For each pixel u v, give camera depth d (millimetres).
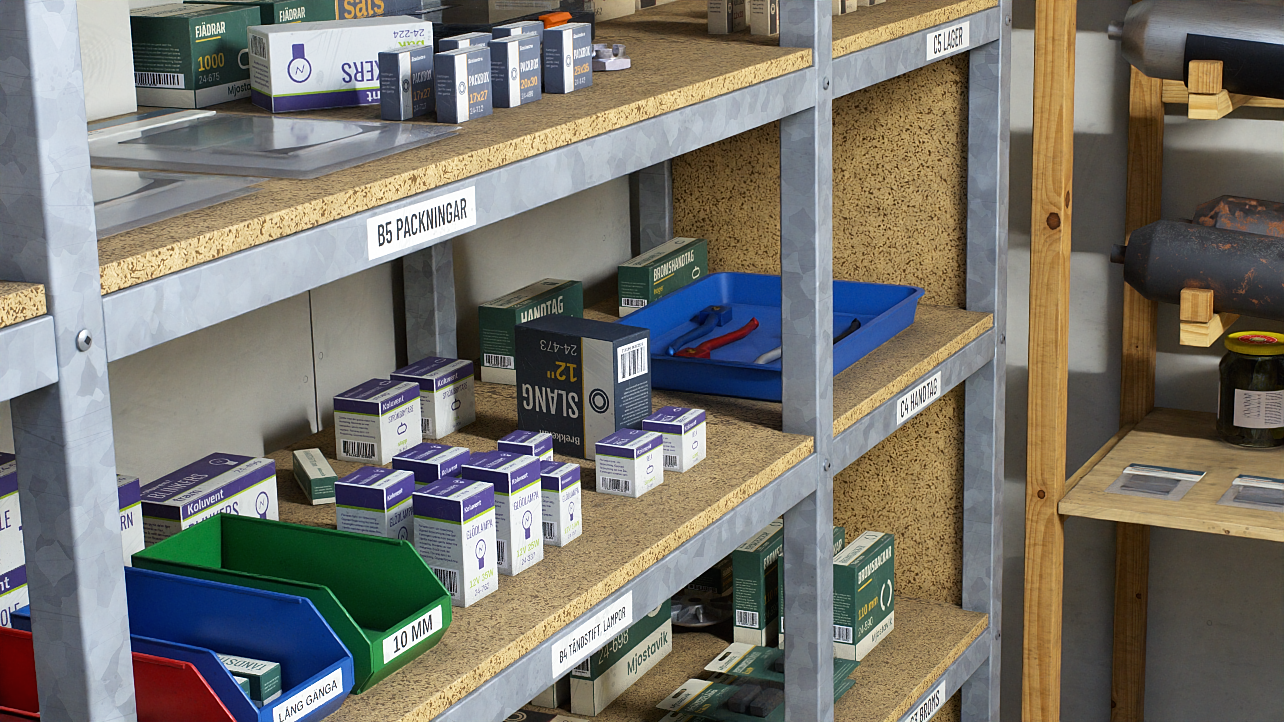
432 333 2300
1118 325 3083
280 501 1977
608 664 2429
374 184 1432
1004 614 3259
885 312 2427
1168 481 2736
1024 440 3183
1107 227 3058
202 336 2044
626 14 2338
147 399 1983
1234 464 2809
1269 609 3081
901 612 2682
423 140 1587
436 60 1651
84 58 1700
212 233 1289
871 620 2560
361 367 2279
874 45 2183
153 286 1242
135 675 1445
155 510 1791
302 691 1476
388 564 1650
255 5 1844
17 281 1175
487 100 1689
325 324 2215
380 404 2058
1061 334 2637
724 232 2731
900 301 2544
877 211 2636
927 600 2718
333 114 1717
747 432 2147
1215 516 2620
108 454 1220
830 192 2102
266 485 1884
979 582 2671
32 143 1152
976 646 2634
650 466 1979
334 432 2179
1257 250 2593
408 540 1767
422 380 2138
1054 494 2680
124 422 1958
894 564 2732
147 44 1765
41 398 1190
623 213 2760
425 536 1720
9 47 1144
